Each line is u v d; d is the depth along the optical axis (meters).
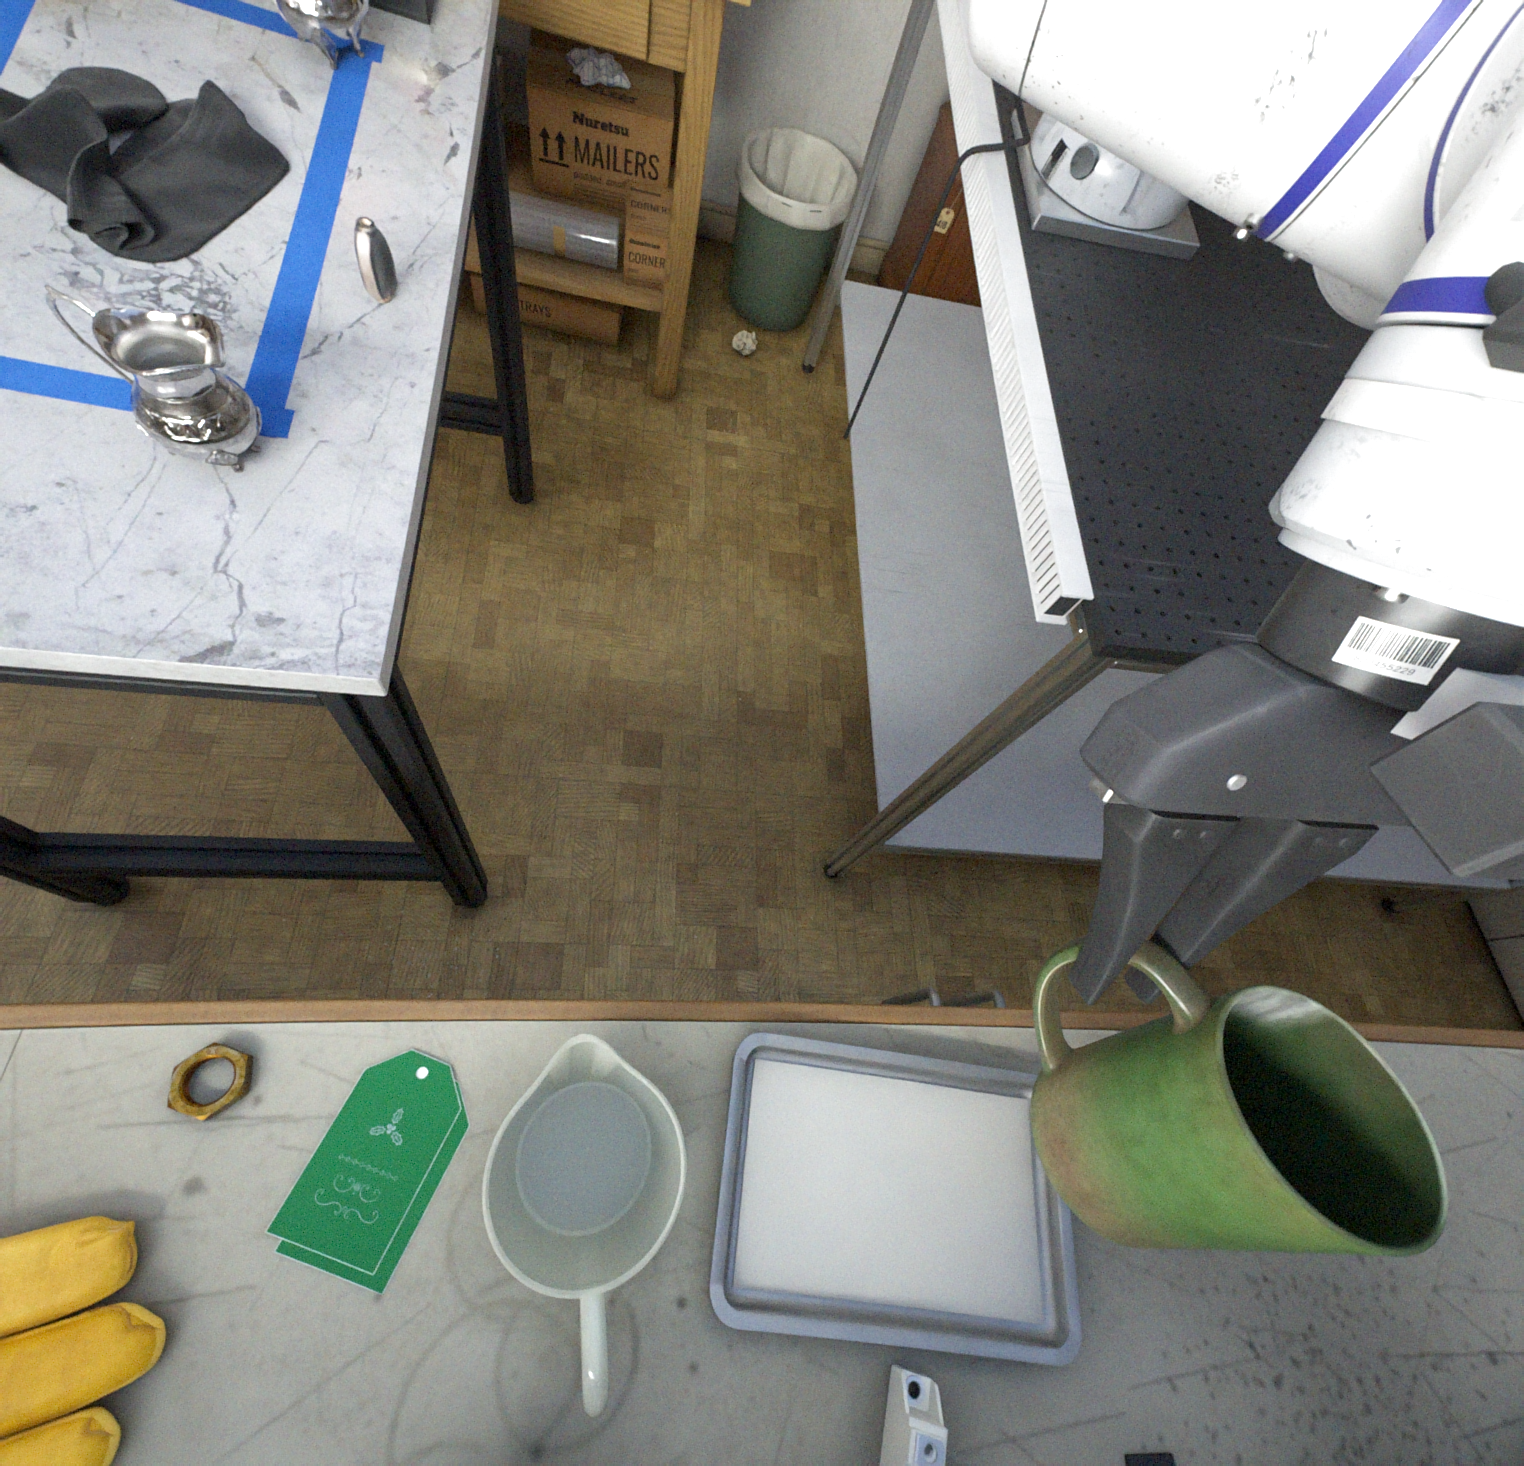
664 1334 0.377
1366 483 0.204
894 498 1.555
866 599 1.434
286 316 0.662
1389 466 0.200
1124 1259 0.437
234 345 0.639
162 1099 0.374
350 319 0.676
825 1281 0.397
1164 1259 0.442
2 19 0.719
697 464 1.783
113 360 0.507
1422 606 0.211
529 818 1.357
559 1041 0.418
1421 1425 0.438
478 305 1.805
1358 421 0.208
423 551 1.532
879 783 1.278
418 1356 0.356
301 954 1.197
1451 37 0.239
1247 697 0.228
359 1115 0.385
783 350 2.002
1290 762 0.239
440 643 1.459
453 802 0.921
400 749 0.684
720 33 1.246
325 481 0.606
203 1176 0.366
